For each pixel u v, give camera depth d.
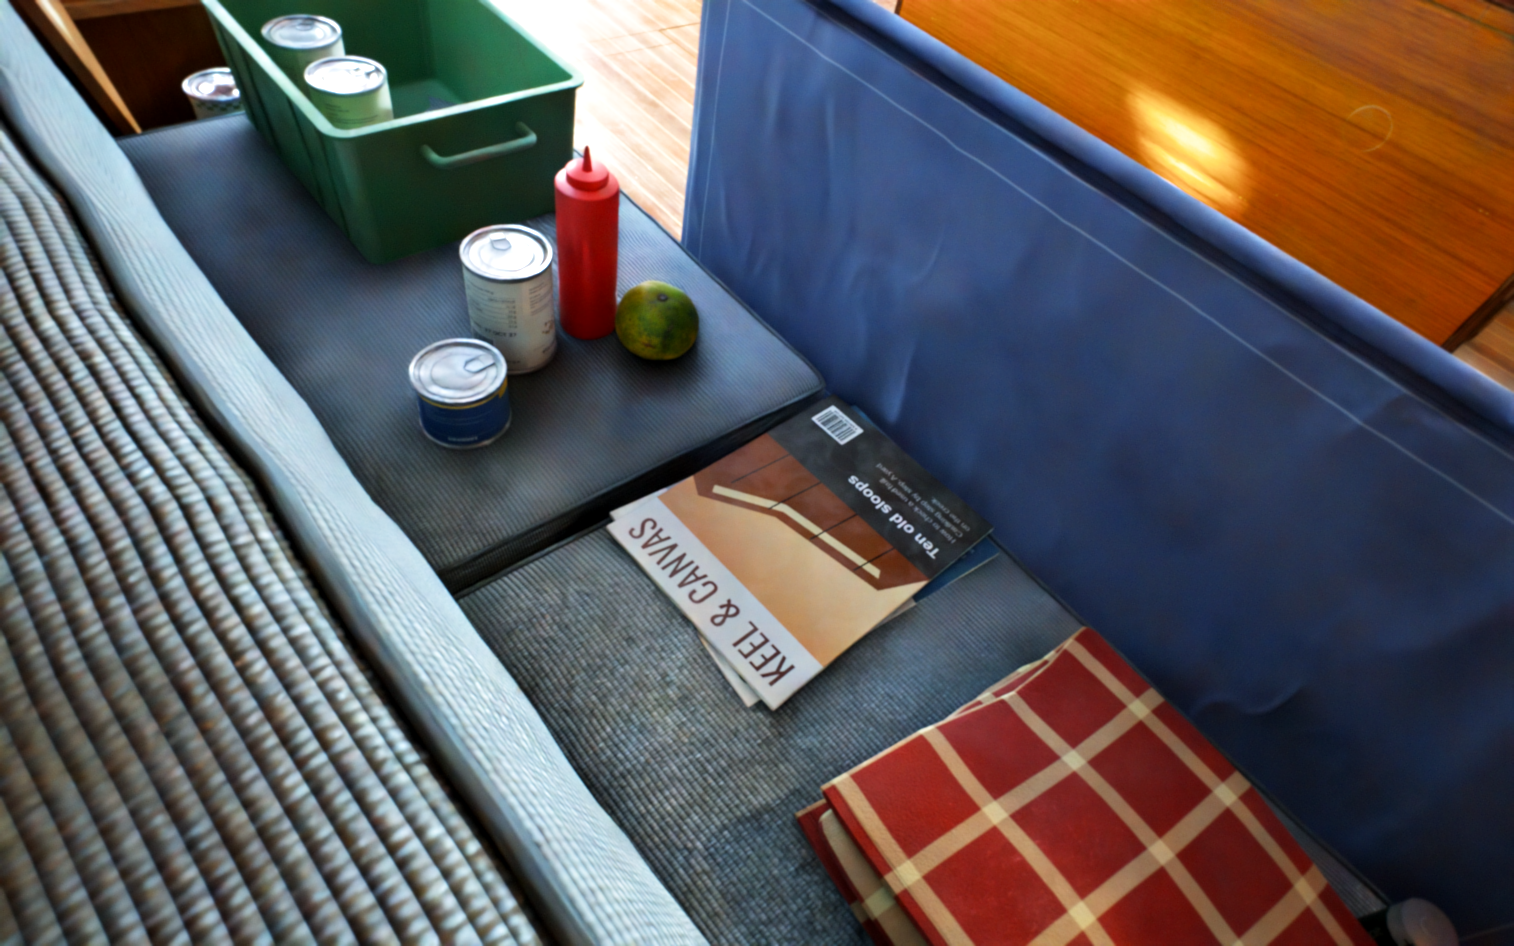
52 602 0.149
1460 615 0.514
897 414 0.843
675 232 1.715
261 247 0.845
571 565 0.668
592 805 0.215
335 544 0.176
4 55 0.306
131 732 0.139
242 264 0.830
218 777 0.136
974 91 0.625
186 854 0.130
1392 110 1.137
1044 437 0.712
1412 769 0.578
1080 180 0.593
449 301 0.839
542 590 0.646
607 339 0.843
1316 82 1.191
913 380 0.806
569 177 0.716
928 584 0.699
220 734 0.140
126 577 0.153
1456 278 1.157
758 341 0.870
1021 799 0.527
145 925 0.125
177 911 0.126
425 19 1.047
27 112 0.251
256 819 0.133
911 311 0.772
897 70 0.678
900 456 0.781
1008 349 0.704
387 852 0.130
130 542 0.156
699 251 1.012
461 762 0.142
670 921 0.179
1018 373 0.707
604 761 0.574
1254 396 0.557
